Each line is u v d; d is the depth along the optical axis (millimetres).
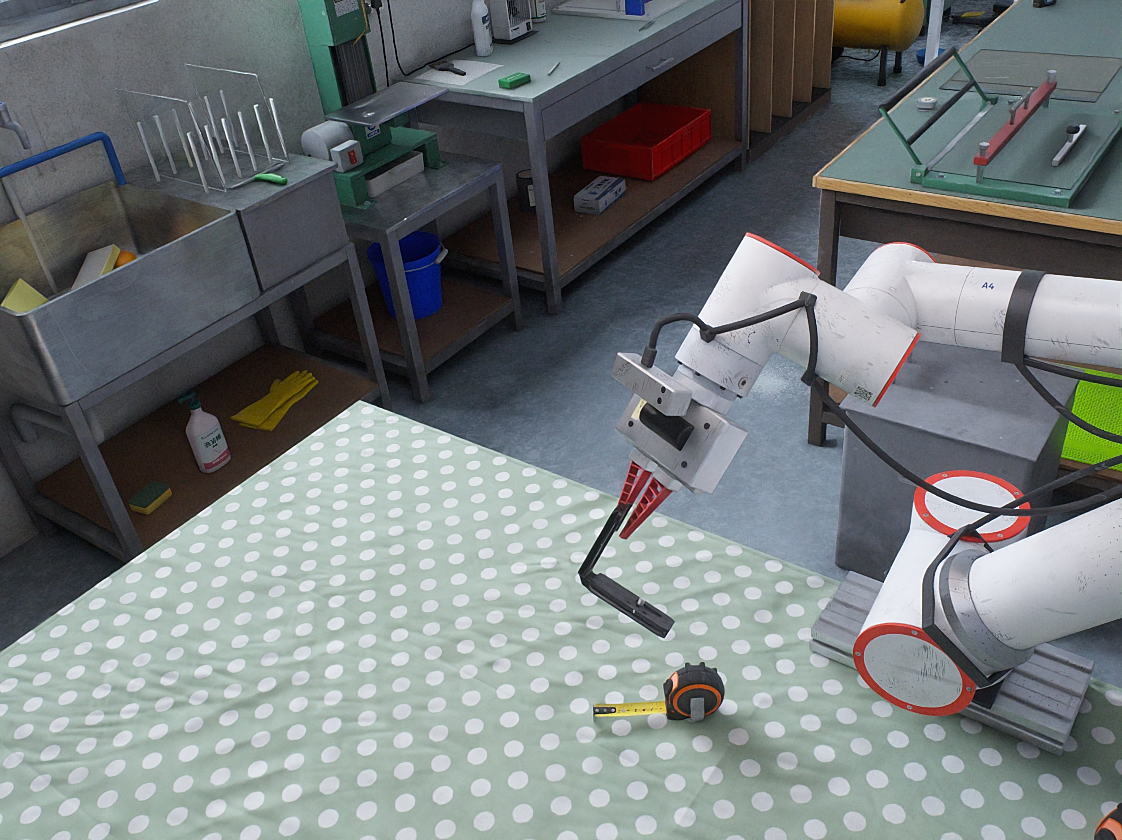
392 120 3090
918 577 1012
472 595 1427
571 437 3107
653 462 1013
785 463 2905
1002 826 1075
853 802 1113
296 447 1764
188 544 1579
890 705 1211
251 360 3358
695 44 4023
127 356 2427
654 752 1188
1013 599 917
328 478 1682
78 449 2421
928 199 2361
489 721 1247
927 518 1090
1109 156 2422
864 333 916
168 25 2880
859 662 1034
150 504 2733
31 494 2870
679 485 988
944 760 1145
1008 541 1060
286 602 1452
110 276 2337
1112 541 846
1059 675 1175
